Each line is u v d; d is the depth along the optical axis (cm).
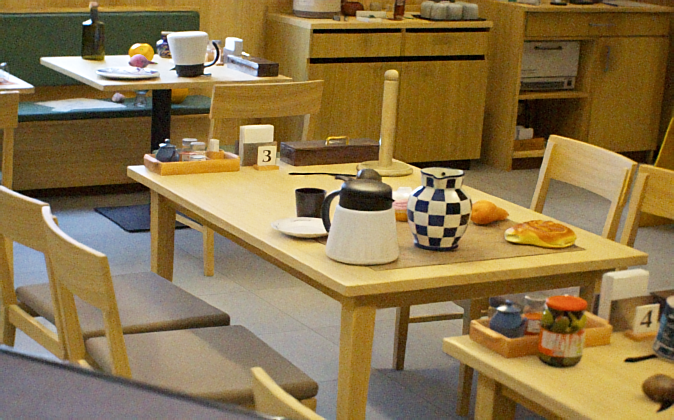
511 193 672.1
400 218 341.5
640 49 733.0
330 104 665.3
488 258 312.4
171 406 141.0
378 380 418.8
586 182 412.1
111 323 282.0
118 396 142.9
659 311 272.2
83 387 144.8
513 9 702.1
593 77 726.3
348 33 699.7
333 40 655.8
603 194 403.4
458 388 392.8
